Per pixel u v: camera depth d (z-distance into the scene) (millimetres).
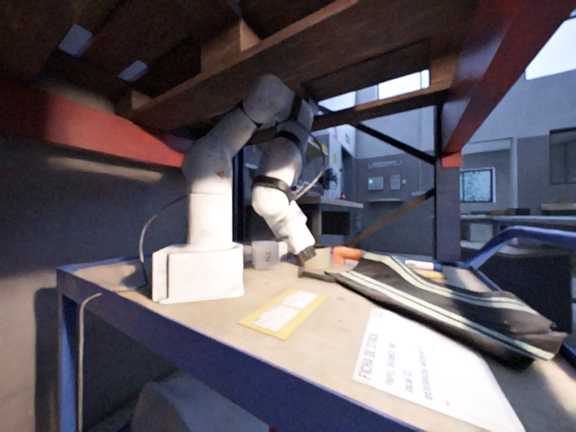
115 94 784
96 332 786
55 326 695
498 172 6186
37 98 585
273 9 479
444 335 235
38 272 663
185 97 626
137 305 290
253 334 238
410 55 618
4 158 609
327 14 369
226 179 380
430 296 344
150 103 679
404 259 607
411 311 271
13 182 622
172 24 518
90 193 773
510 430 132
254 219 1591
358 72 692
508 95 3419
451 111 552
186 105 672
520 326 244
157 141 864
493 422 137
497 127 3483
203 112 718
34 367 656
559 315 1263
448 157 712
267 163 409
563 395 159
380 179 4332
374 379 172
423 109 4018
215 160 361
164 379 998
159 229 985
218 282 344
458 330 224
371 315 281
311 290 376
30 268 649
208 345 214
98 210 792
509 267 1202
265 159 413
